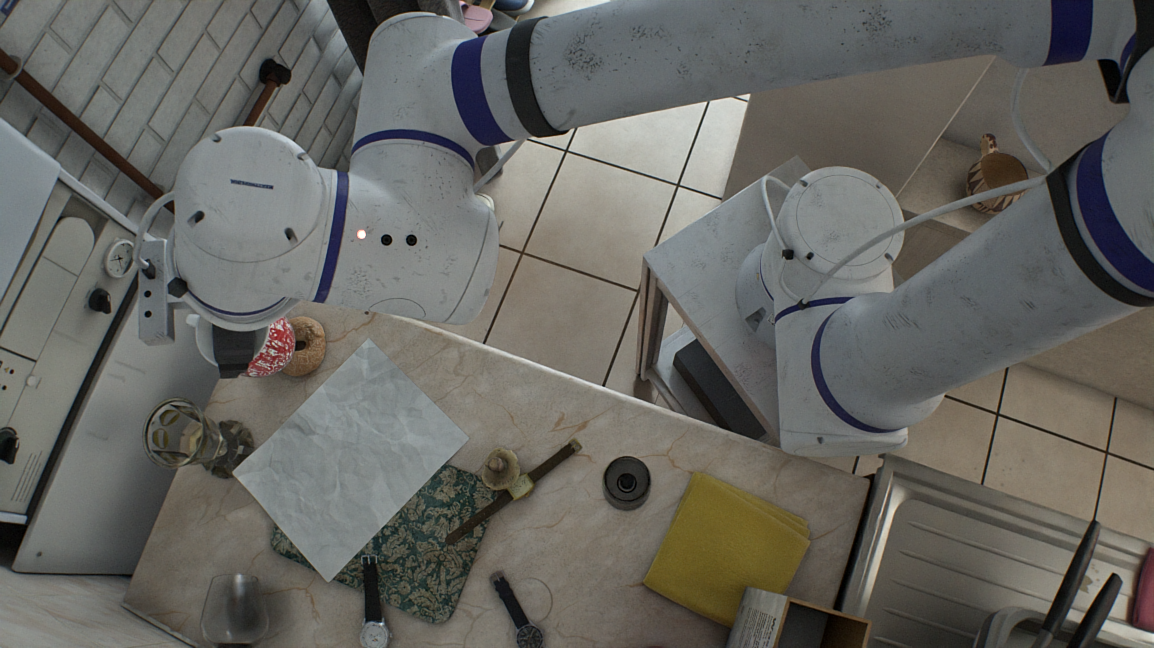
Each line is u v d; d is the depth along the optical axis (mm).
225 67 1455
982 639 863
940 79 1110
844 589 958
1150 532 1778
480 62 549
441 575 989
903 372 707
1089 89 1223
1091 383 1876
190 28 1315
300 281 518
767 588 939
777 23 469
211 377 1241
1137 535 1779
